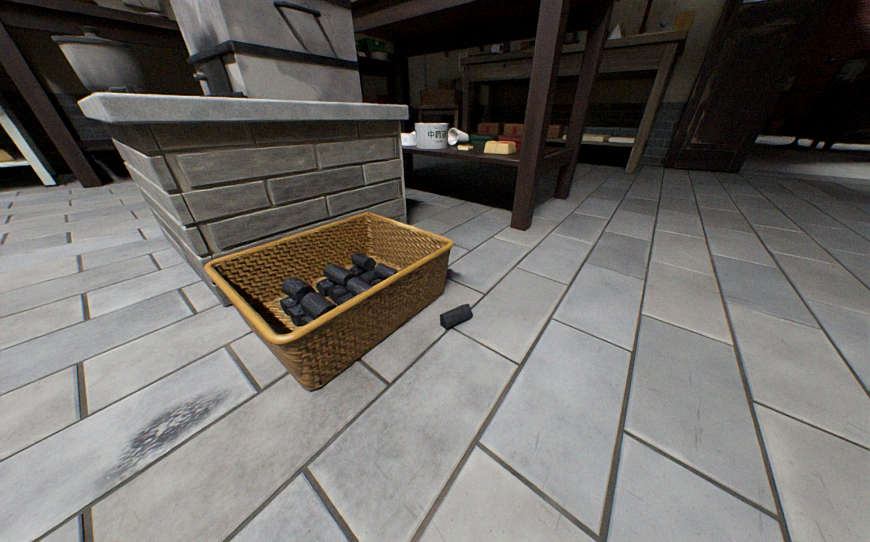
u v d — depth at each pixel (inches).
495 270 28.14
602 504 11.28
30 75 48.18
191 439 13.52
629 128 89.49
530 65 81.14
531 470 12.33
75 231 36.36
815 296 24.51
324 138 24.67
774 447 13.28
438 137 44.59
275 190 22.69
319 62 26.65
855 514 11.07
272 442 13.30
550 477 12.10
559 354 18.32
